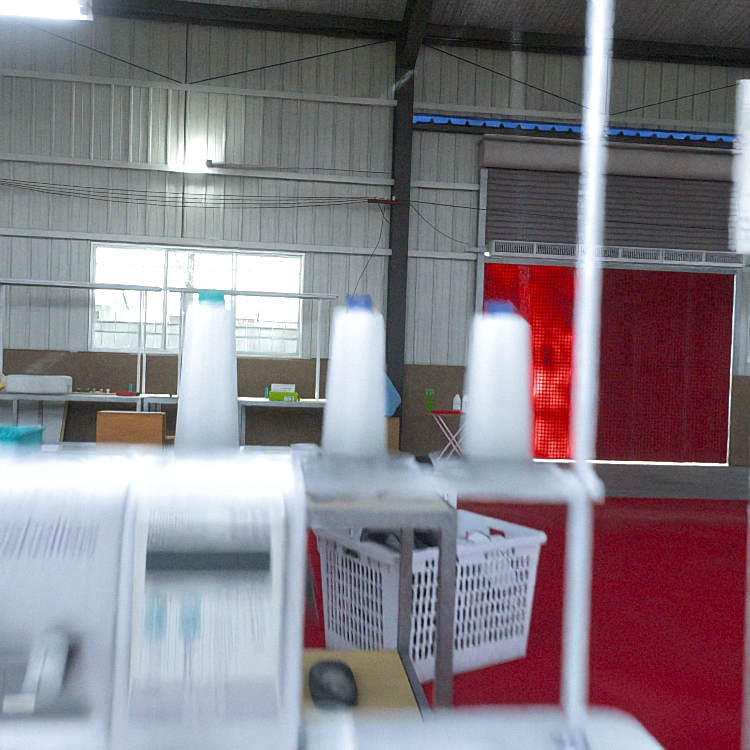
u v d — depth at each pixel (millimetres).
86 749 586
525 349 773
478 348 772
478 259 9507
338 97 9308
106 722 444
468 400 779
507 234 9591
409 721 848
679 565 4609
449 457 823
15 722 1970
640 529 5633
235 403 752
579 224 9695
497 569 2928
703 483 8210
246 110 9284
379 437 754
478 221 9521
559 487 786
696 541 5299
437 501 2017
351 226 9451
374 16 9163
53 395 7643
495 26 9348
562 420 9703
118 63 9108
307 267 9398
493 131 9512
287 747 443
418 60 9512
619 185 9754
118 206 9132
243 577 430
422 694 2239
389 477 766
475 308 9522
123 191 9137
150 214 9176
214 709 437
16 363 8898
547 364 9661
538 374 9679
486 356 764
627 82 9818
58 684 1983
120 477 451
